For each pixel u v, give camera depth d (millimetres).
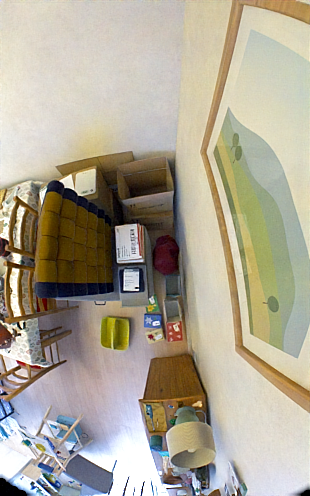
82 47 421
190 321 1356
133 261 1132
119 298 1114
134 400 1254
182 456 335
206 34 267
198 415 641
